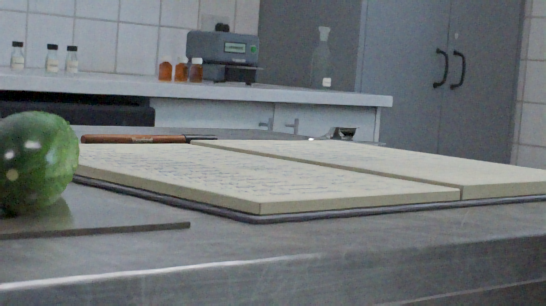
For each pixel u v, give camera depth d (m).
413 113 3.254
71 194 0.560
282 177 0.655
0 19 2.735
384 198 0.611
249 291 0.431
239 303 0.428
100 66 2.968
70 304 0.370
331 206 0.576
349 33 3.069
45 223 0.462
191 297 0.409
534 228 0.593
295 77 3.236
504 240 0.558
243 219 0.532
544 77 3.604
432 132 3.332
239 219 0.535
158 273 0.397
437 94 3.327
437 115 3.340
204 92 2.411
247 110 2.565
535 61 3.631
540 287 0.652
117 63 3.007
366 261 0.481
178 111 2.415
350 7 3.066
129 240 0.453
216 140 0.875
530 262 0.579
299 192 0.584
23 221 0.462
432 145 3.340
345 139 1.087
